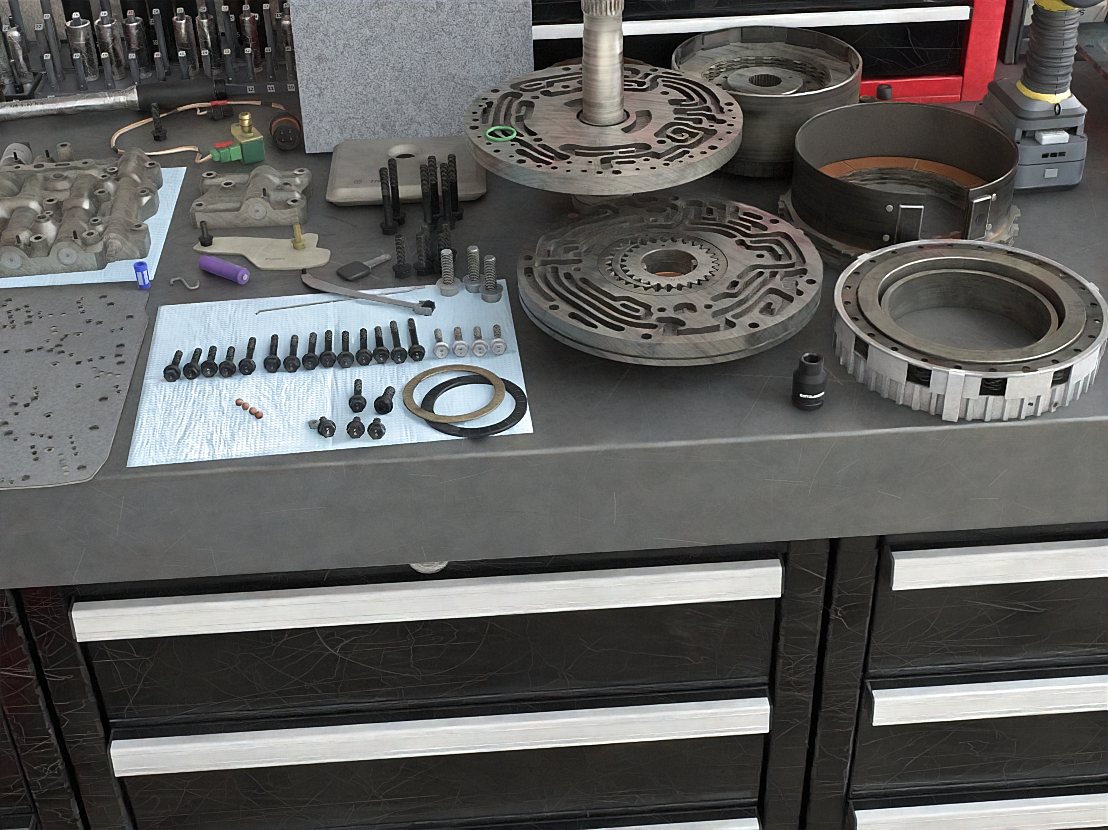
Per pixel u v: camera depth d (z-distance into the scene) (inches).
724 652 49.40
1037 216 52.82
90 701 48.39
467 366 45.16
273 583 46.09
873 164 54.56
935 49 60.14
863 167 54.37
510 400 43.95
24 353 46.58
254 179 54.41
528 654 48.83
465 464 41.97
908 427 42.41
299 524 42.79
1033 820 53.98
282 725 49.55
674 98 51.90
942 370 41.89
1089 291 45.39
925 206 53.65
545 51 59.07
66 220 51.64
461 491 42.51
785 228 48.16
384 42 56.57
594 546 44.02
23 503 41.69
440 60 57.03
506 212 54.01
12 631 46.43
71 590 45.70
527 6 56.29
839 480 43.22
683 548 46.42
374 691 49.32
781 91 55.05
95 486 41.52
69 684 47.88
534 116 50.90
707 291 44.94
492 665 49.01
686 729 49.98
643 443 42.07
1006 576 46.93
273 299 49.16
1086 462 43.47
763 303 44.28
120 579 43.50
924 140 54.32
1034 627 49.72
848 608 48.31
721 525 43.89
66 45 68.19
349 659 48.41
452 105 57.88
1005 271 46.83
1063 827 54.20
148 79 64.57
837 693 50.54
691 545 44.26
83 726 48.99
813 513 43.87
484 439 42.38
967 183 53.11
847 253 49.40
